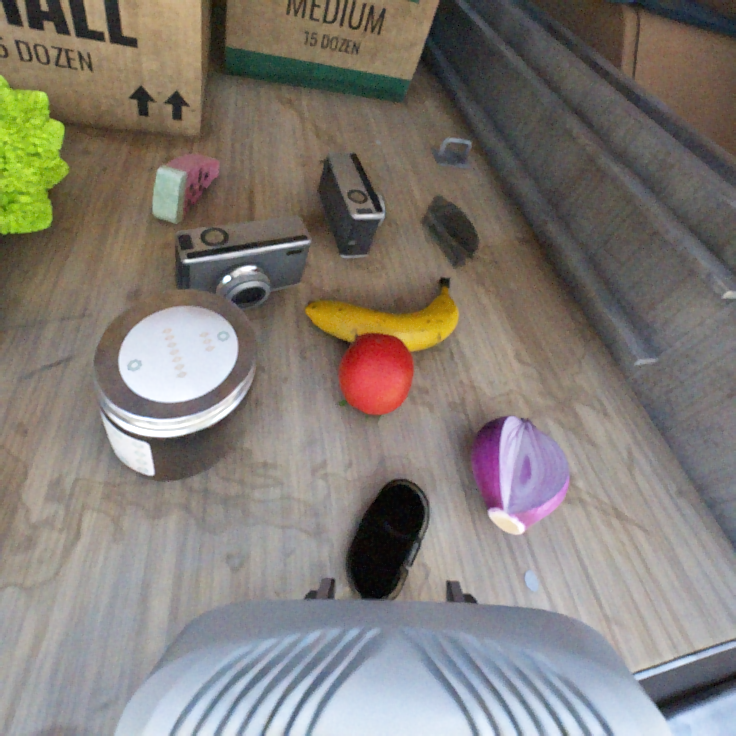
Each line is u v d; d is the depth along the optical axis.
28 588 0.240
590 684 0.073
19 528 0.255
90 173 0.464
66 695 0.220
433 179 0.648
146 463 0.266
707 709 0.289
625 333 0.448
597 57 0.646
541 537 0.330
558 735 0.069
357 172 0.492
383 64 0.742
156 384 0.242
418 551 0.301
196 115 0.532
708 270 0.370
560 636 0.081
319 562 0.281
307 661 0.075
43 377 0.312
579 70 0.562
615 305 0.476
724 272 0.374
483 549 0.313
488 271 0.534
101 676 0.226
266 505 0.295
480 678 0.074
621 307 0.477
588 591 0.314
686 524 0.372
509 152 0.673
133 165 0.491
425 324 0.400
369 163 0.630
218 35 0.794
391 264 0.495
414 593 0.284
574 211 0.553
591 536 0.342
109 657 0.231
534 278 0.550
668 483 0.395
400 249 0.517
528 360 0.451
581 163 0.546
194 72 0.494
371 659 0.075
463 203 0.625
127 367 0.244
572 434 0.402
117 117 0.512
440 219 0.571
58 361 0.323
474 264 0.536
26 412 0.295
